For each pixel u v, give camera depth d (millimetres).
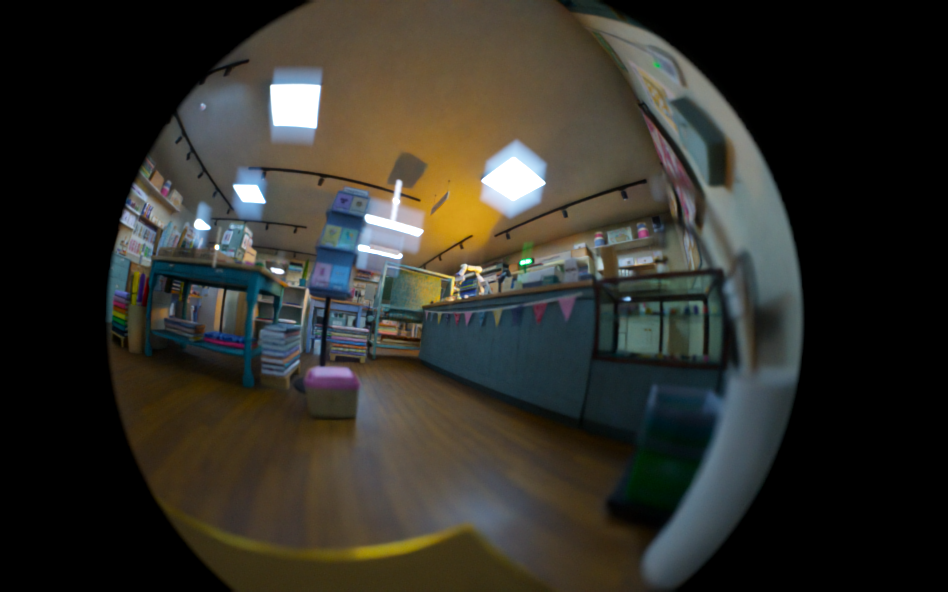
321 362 1237
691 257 907
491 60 567
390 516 342
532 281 1570
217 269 626
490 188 2305
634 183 1345
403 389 1585
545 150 1456
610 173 1412
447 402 1404
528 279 1609
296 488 314
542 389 1200
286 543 124
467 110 1134
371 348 4042
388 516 340
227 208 1800
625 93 407
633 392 706
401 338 3411
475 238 3895
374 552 207
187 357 571
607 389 841
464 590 132
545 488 483
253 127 643
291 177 1770
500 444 829
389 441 756
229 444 296
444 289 3626
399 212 3088
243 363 1089
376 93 877
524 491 482
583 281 1007
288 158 1392
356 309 2713
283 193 2073
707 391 296
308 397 773
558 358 1138
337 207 1159
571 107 829
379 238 4173
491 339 1710
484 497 464
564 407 1023
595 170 1474
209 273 586
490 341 1718
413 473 563
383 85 801
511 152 1606
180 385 300
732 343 110
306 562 104
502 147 1558
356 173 2015
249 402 625
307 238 3967
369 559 182
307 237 3909
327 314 1271
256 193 1773
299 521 209
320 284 1117
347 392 890
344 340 2294
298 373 1338
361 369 2034
